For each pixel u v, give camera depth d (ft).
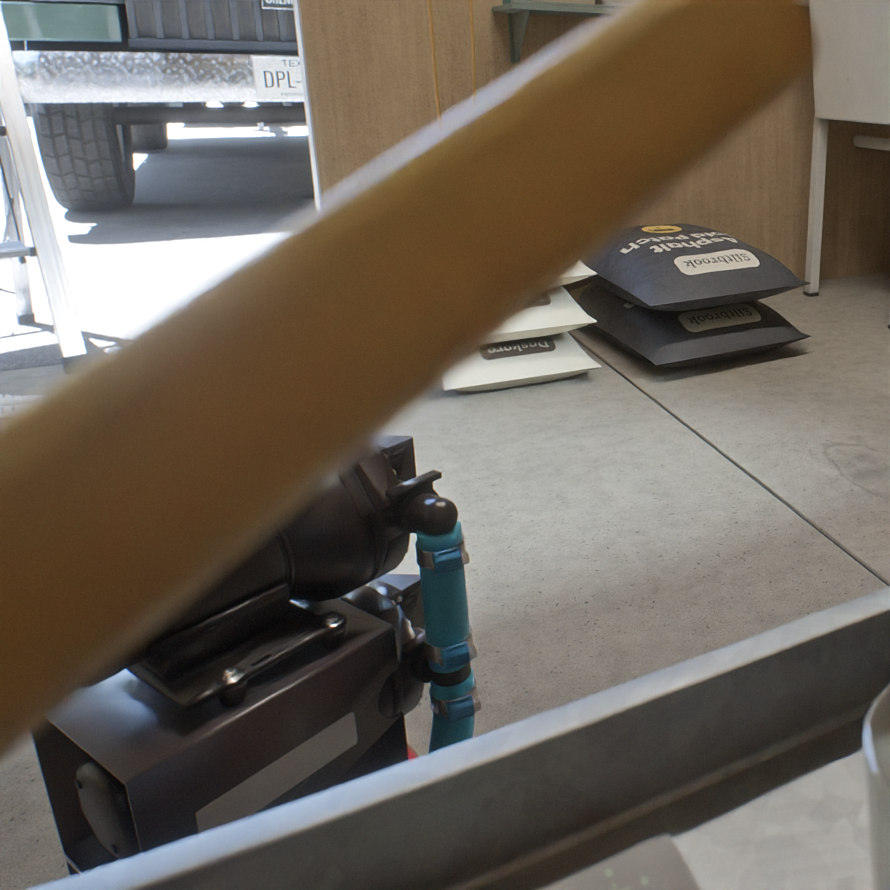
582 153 0.255
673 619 3.494
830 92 7.877
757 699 1.022
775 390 6.025
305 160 19.519
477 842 0.865
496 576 3.764
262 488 0.238
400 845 0.822
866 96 7.443
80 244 10.277
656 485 4.614
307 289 0.233
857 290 8.861
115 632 0.232
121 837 1.686
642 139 0.263
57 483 0.216
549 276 0.268
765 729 1.039
